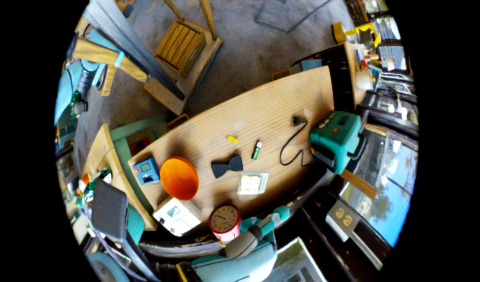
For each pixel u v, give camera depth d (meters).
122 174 0.265
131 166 0.255
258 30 0.982
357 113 0.493
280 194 0.389
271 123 0.317
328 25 1.078
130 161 0.252
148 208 0.375
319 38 1.112
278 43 1.050
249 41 0.998
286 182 0.381
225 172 0.308
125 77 0.758
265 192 0.369
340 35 0.945
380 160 0.144
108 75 0.170
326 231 0.187
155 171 0.258
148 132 0.878
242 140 0.311
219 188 0.330
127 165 0.333
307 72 0.307
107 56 0.075
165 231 0.385
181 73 0.680
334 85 0.631
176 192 0.267
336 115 0.306
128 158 0.353
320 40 1.123
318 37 1.107
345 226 0.129
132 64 0.176
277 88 0.299
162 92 0.795
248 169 0.334
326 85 0.334
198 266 0.061
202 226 0.356
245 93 0.286
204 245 0.283
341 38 0.964
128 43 0.123
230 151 0.311
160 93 0.793
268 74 1.111
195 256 0.297
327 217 0.204
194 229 0.354
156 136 0.863
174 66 0.653
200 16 0.832
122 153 0.316
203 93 1.034
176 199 0.261
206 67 0.871
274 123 0.319
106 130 0.212
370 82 0.268
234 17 0.903
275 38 1.031
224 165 0.302
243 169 0.331
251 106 0.296
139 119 0.925
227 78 1.047
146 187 0.282
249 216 0.379
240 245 0.086
